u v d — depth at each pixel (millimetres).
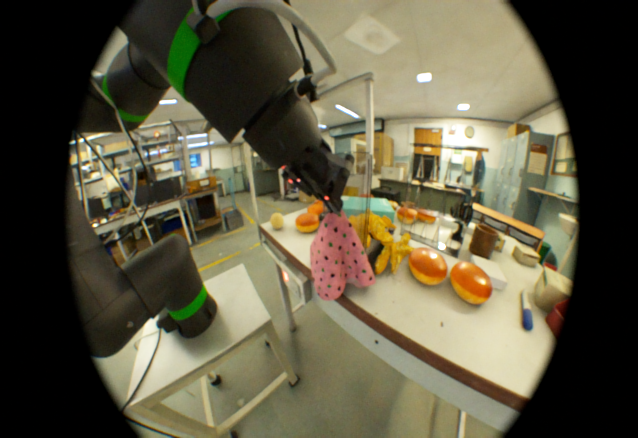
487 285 154
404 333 177
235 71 54
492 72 696
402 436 277
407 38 862
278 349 391
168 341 203
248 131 94
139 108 117
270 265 1535
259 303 389
